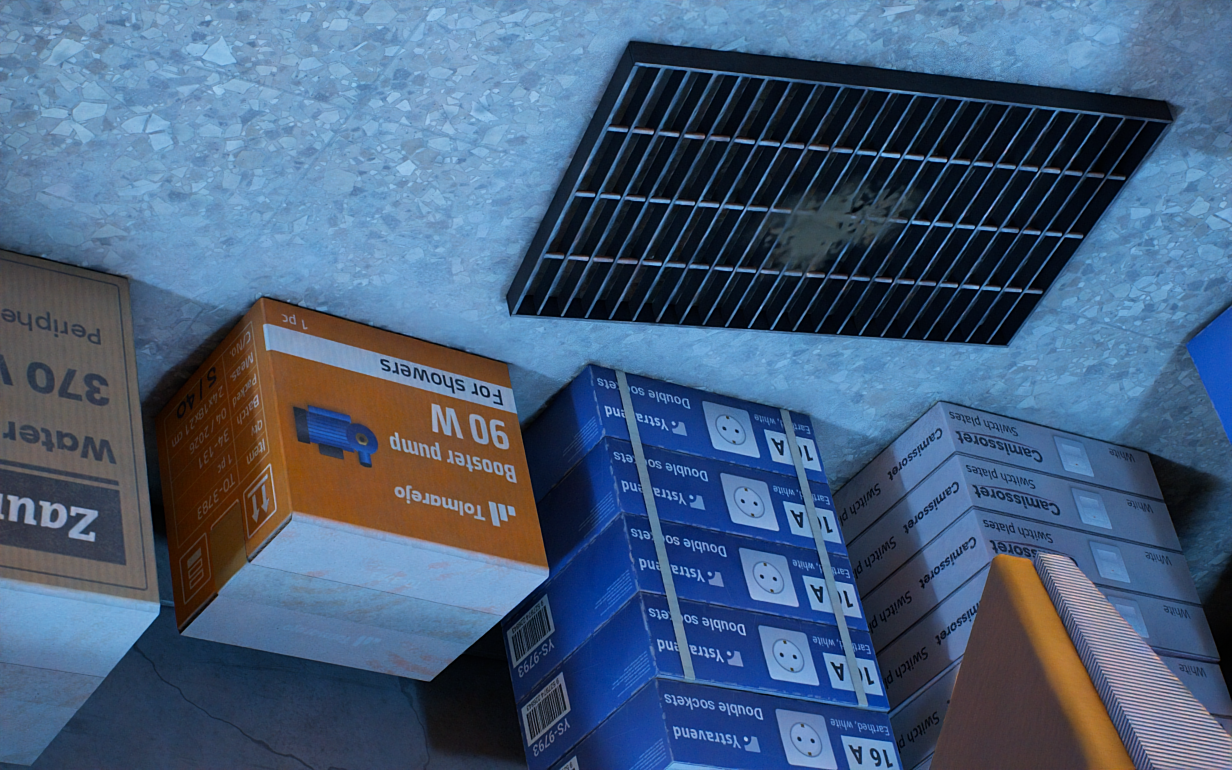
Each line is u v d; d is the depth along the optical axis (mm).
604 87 1861
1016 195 2034
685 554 2074
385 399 2005
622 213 1987
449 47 1795
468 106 1851
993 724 111
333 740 2171
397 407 2008
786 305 2092
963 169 1991
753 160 1962
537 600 2140
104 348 1883
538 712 2107
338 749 2168
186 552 1994
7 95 1751
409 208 1934
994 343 2196
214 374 2021
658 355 2154
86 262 1916
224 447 1981
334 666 2219
